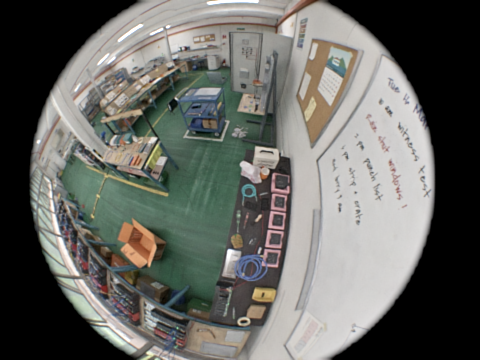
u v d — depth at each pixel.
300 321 0.294
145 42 2.704
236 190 1.958
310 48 0.568
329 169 0.573
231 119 2.677
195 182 2.023
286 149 1.567
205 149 2.308
